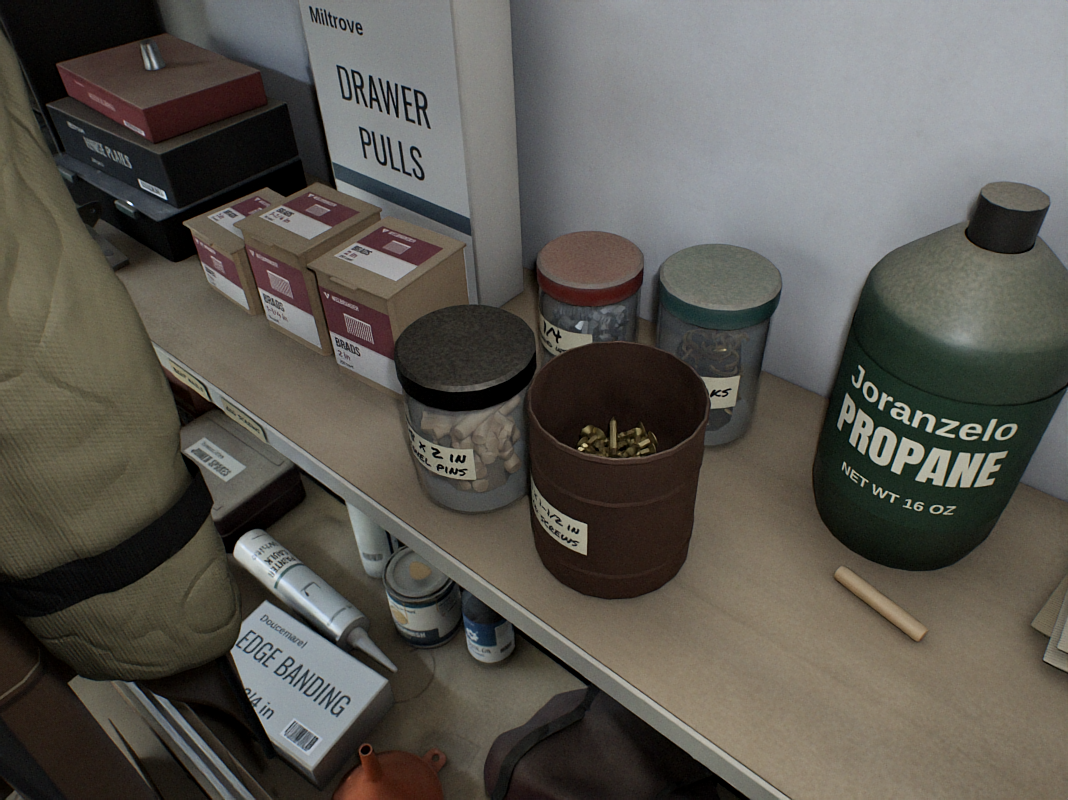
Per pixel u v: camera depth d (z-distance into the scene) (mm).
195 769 830
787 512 477
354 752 899
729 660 406
